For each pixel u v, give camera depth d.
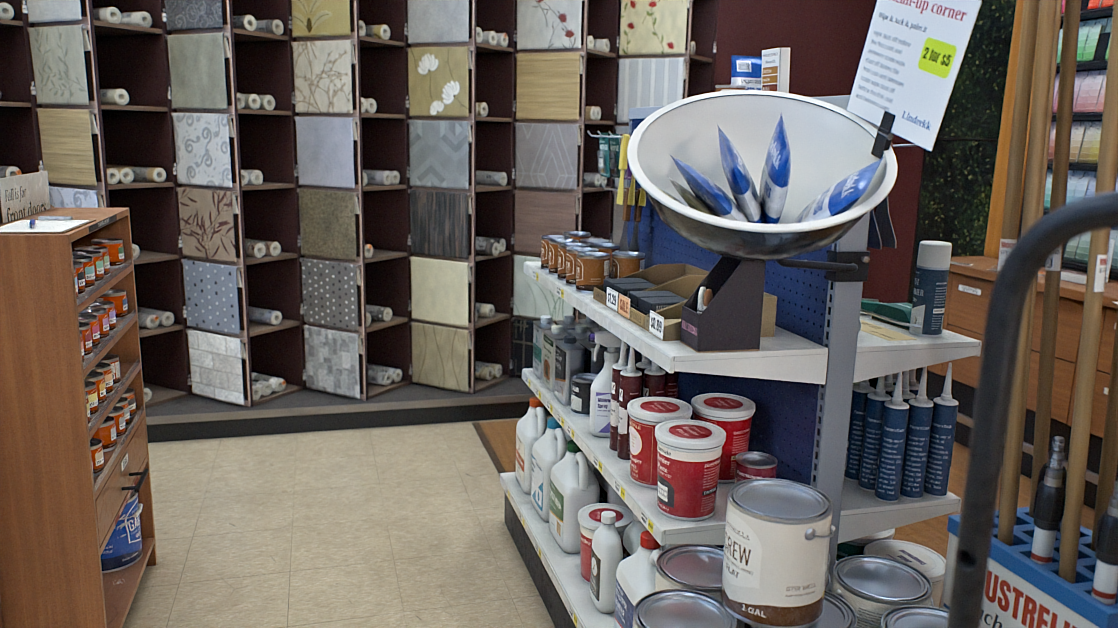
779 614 1.389
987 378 0.794
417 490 3.200
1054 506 1.384
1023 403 1.458
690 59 4.057
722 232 1.351
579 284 2.269
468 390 3.985
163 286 3.797
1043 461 1.567
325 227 3.746
